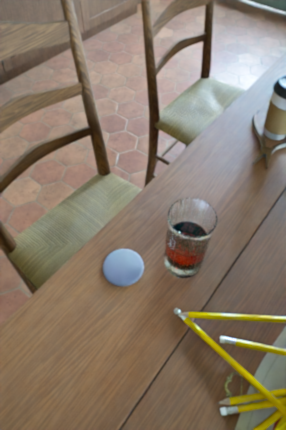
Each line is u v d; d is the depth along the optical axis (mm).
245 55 2292
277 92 548
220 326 412
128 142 1729
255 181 559
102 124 1809
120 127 1798
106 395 363
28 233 852
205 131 632
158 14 2627
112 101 1934
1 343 392
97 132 870
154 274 451
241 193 542
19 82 2018
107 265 450
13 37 617
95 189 940
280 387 372
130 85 2036
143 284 442
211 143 612
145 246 477
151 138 1199
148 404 359
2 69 1884
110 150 1689
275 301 434
